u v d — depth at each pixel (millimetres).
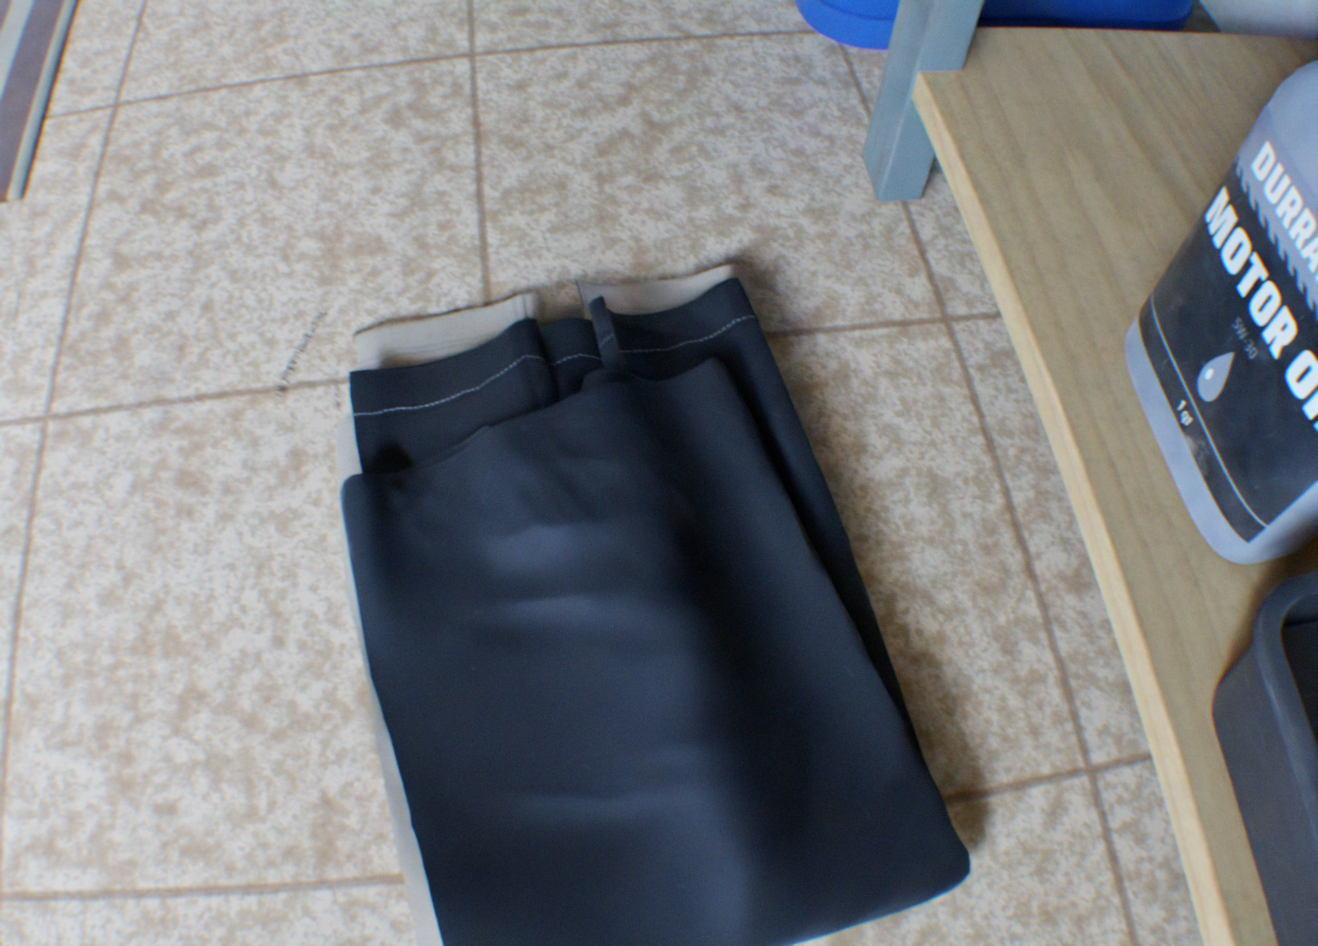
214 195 591
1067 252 454
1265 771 305
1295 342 308
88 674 443
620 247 575
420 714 426
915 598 476
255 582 470
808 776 410
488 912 376
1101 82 517
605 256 572
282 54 657
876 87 652
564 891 384
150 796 417
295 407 518
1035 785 432
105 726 432
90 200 590
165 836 409
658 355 524
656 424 480
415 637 441
